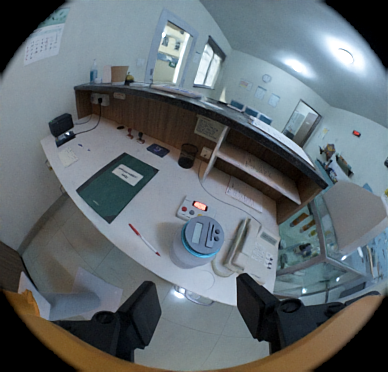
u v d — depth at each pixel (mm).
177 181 551
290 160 335
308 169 316
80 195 343
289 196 427
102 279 636
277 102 3153
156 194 476
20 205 330
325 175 1763
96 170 460
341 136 1663
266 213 562
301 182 470
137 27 506
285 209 515
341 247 198
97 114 822
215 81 3228
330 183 1552
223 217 486
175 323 562
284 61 1711
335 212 299
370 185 684
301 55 986
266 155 530
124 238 329
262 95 3252
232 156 484
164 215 426
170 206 458
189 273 314
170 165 609
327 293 709
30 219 450
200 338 481
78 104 631
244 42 1734
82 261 653
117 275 713
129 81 535
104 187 402
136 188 445
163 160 621
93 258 719
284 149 326
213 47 1857
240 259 316
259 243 401
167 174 563
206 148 634
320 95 2074
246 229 432
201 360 291
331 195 354
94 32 258
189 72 1851
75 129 618
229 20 936
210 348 403
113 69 382
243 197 583
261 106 3512
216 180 625
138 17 394
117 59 675
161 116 630
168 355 304
